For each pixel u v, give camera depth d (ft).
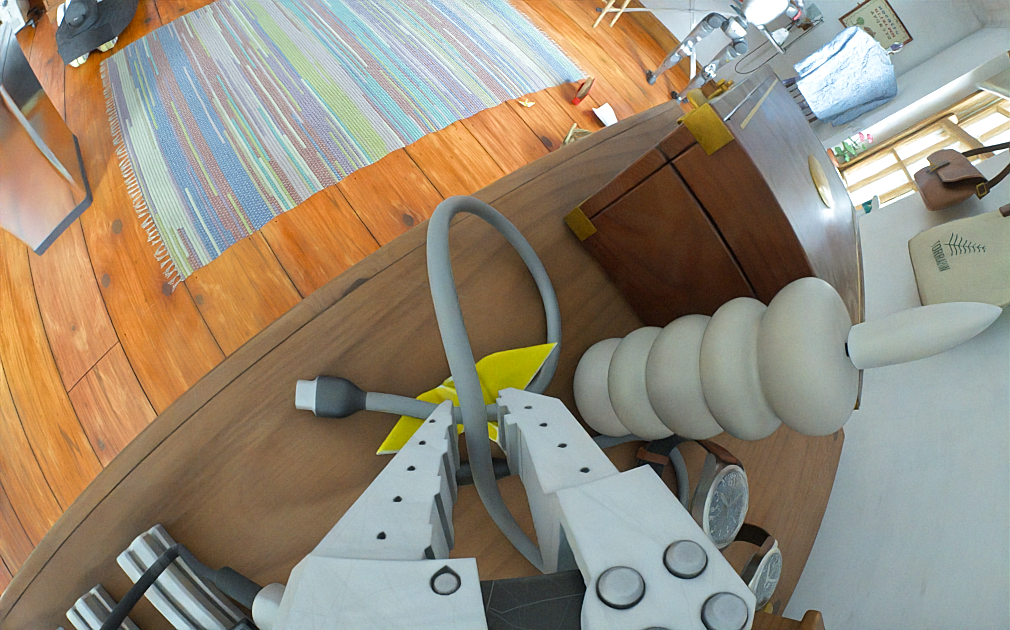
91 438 1.871
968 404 0.595
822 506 0.905
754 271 0.419
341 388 0.385
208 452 0.344
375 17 4.173
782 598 0.722
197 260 2.718
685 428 0.372
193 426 0.343
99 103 2.257
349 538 0.180
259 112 3.225
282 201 3.182
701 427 0.364
